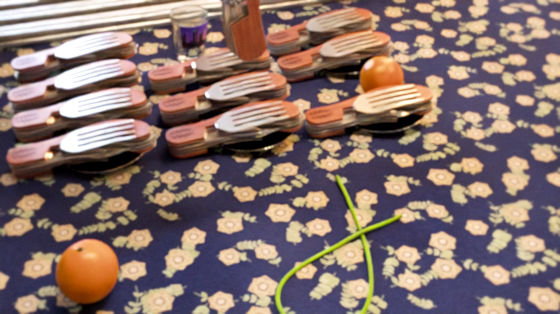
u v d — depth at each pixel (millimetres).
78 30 983
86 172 751
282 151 801
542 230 711
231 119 790
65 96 844
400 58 964
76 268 597
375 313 626
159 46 974
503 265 673
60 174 762
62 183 751
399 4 1087
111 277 612
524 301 640
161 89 879
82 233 694
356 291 645
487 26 1039
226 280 652
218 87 840
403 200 742
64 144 751
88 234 693
